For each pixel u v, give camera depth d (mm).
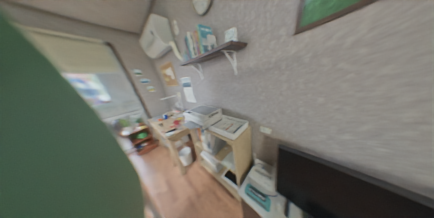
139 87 2186
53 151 231
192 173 1515
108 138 514
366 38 436
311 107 608
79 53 1676
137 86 2161
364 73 462
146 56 2206
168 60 1720
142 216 468
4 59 286
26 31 1475
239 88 911
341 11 441
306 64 556
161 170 1672
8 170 170
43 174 197
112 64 1885
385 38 418
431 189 496
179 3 1054
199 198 1200
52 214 184
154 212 864
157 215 887
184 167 1643
